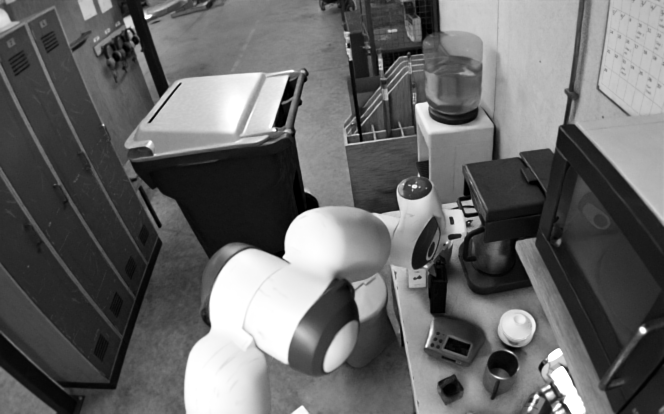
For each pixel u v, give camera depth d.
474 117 1.859
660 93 0.734
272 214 2.153
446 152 1.894
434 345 1.058
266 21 7.762
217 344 0.442
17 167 1.560
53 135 1.844
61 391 1.862
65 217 1.884
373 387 1.936
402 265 0.807
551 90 1.273
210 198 2.059
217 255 0.509
